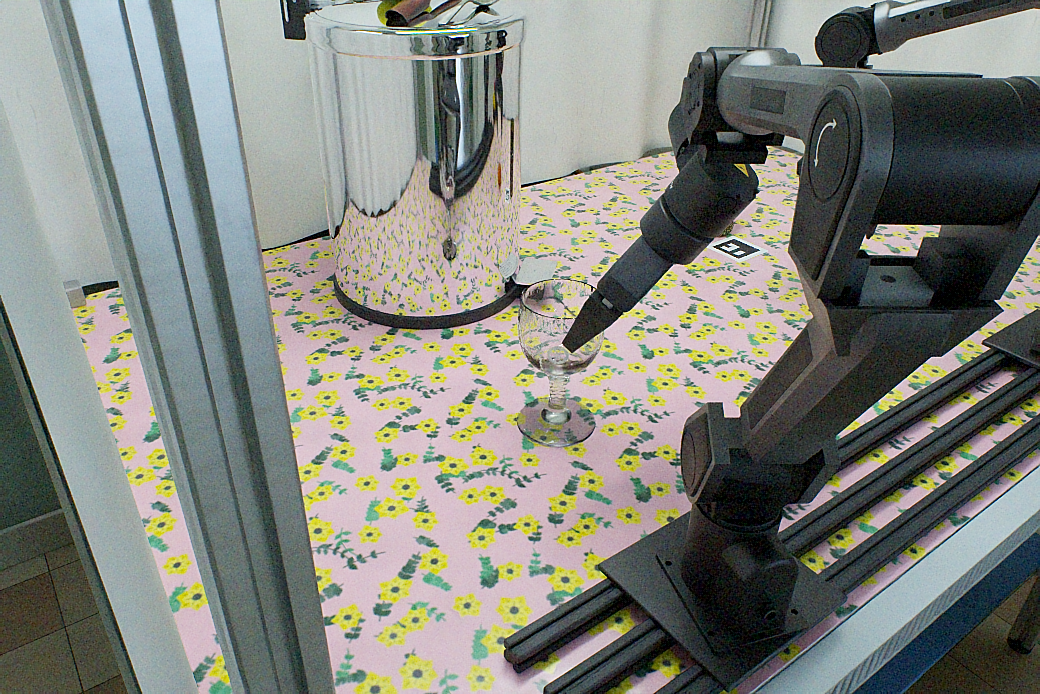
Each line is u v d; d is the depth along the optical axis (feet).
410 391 2.890
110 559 0.813
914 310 1.106
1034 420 2.705
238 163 0.599
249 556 0.781
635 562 2.102
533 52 4.338
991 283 1.108
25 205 0.677
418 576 2.158
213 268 0.641
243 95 3.510
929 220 1.054
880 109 0.974
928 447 2.588
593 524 2.338
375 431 2.688
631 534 2.307
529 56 4.335
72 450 0.737
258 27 3.435
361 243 3.136
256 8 3.398
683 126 2.158
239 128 0.591
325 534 2.282
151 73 0.557
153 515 2.333
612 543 2.275
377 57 2.699
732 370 3.051
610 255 3.897
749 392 2.928
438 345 3.161
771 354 3.154
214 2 0.541
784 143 5.398
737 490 1.763
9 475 5.042
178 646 1.005
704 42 5.095
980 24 4.183
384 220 3.033
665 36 4.906
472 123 2.888
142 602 0.890
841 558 2.155
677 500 2.432
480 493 2.441
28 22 2.952
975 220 1.054
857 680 2.062
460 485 2.469
